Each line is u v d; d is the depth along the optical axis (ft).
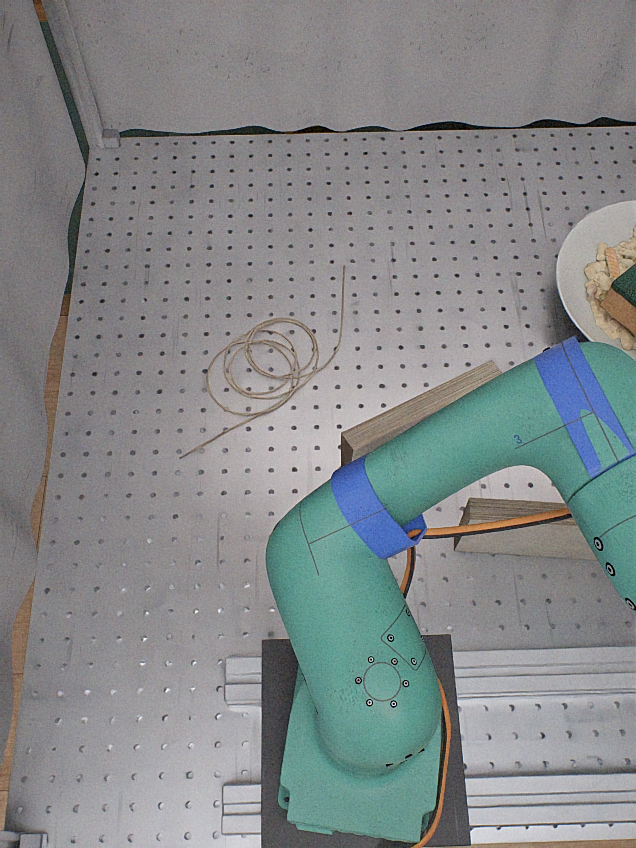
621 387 1.545
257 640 2.738
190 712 2.638
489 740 2.600
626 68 3.545
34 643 2.735
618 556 1.490
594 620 2.766
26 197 2.930
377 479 1.714
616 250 3.339
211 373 3.190
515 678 2.554
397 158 3.676
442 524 2.917
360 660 1.650
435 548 2.878
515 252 3.445
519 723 2.622
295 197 3.578
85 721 2.664
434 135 3.737
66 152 3.413
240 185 3.608
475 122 3.751
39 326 3.121
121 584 2.823
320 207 3.553
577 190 3.593
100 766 2.568
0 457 2.653
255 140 3.725
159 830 2.489
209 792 2.535
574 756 2.578
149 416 3.108
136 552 2.873
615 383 1.549
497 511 2.568
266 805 2.380
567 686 2.544
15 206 2.849
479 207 3.552
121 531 2.907
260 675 2.582
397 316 3.305
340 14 3.229
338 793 2.168
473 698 2.613
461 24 3.324
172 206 3.557
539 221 3.517
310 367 3.201
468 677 2.557
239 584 2.822
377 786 2.172
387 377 3.181
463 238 3.478
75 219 5.002
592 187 3.600
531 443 1.622
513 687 2.543
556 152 3.690
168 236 3.485
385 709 1.613
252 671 2.565
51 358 5.907
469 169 3.647
